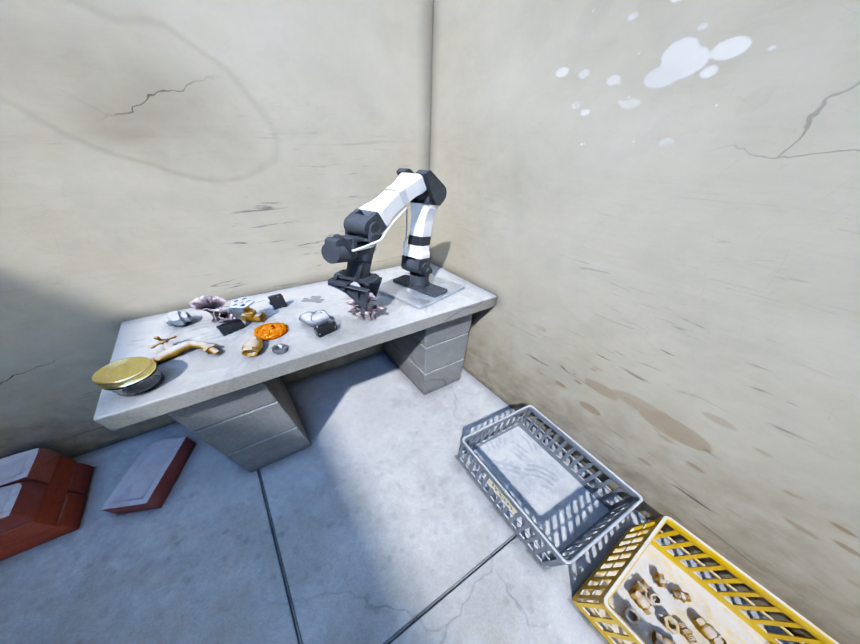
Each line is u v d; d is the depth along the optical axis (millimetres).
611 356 720
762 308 462
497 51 624
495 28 606
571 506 886
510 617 680
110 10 489
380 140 839
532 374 1001
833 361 425
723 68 391
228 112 641
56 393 833
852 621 548
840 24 315
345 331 773
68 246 648
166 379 610
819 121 350
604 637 655
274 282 955
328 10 619
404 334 835
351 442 1062
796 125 364
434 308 886
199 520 839
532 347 941
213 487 919
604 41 477
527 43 570
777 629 670
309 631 655
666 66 432
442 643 643
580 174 595
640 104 474
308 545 793
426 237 844
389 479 950
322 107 721
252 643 638
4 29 453
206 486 921
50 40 479
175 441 985
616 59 474
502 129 693
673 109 446
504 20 586
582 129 557
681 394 622
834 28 319
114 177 616
